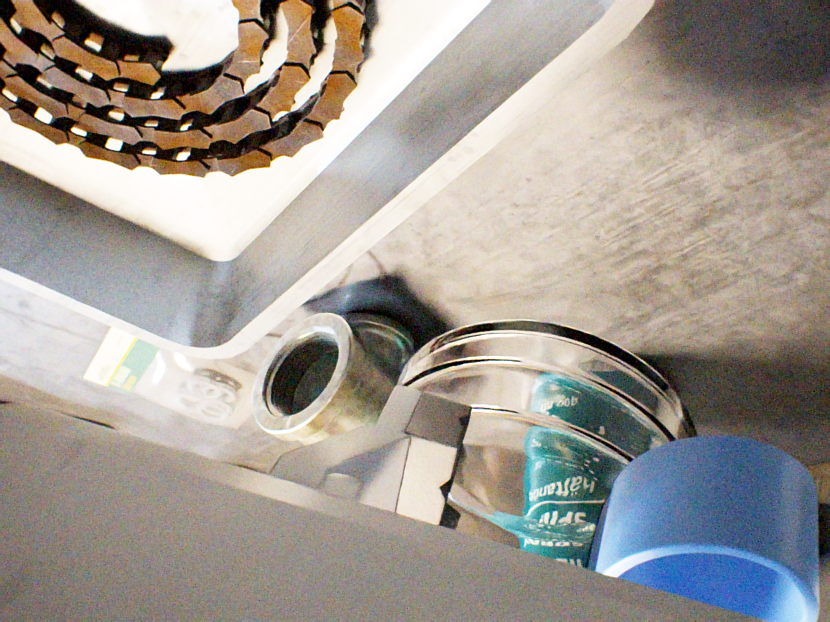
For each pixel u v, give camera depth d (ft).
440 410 0.547
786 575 0.446
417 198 0.924
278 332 1.468
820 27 0.867
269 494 0.407
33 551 0.354
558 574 0.396
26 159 1.177
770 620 0.499
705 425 1.520
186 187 1.178
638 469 0.520
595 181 1.083
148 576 0.354
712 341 1.318
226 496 0.400
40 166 1.184
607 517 0.531
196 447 1.891
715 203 1.084
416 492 0.535
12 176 1.178
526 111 0.808
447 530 0.411
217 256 1.288
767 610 0.506
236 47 0.973
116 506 0.383
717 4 0.863
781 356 1.325
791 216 1.084
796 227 1.098
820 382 1.366
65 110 1.031
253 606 0.350
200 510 0.390
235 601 0.350
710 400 1.453
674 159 1.035
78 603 0.337
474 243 1.211
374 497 0.518
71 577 0.346
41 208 1.187
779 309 1.235
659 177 1.062
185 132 1.034
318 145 1.079
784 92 0.936
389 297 1.342
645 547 0.468
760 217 1.093
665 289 1.234
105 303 1.202
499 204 1.140
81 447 0.412
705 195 1.076
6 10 0.942
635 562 0.474
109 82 1.011
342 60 0.915
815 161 1.008
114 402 1.769
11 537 0.358
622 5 0.705
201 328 1.251
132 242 1.241
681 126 0.994
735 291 1.216
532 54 0.786
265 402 1.302
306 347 1.348
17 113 1.047
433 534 0.405
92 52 0.957
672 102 0.968
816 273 1.163
